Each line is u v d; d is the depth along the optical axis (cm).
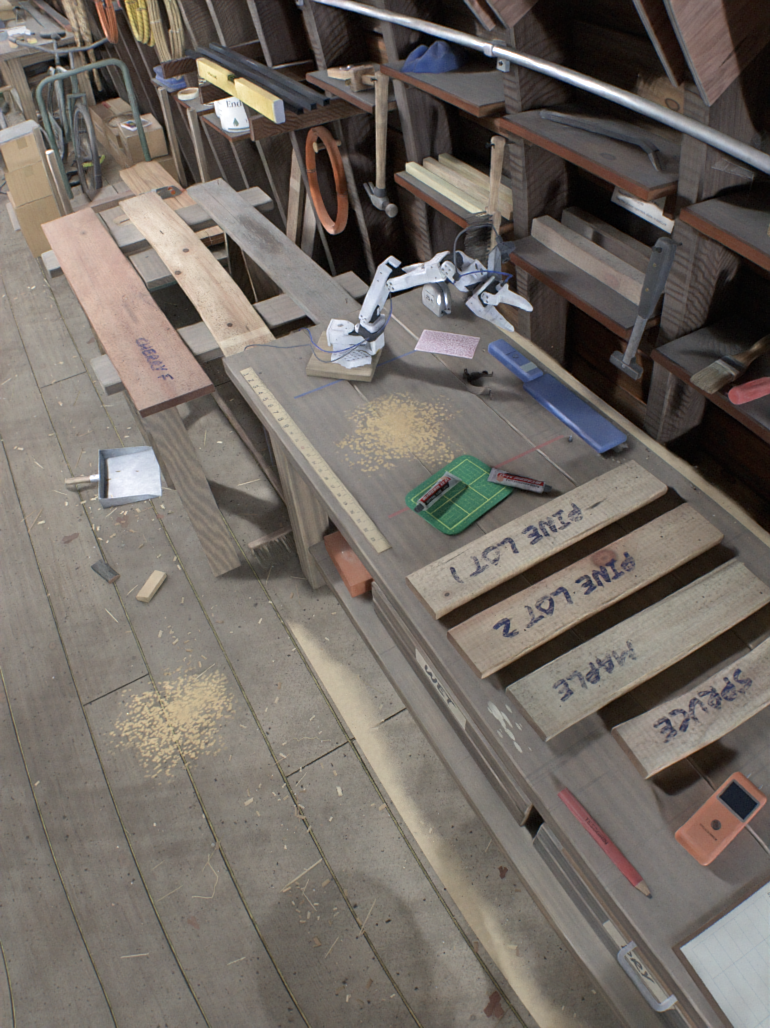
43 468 254.8
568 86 115.8
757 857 82.0
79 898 157.0
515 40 104.5
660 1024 116.2
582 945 127.7
